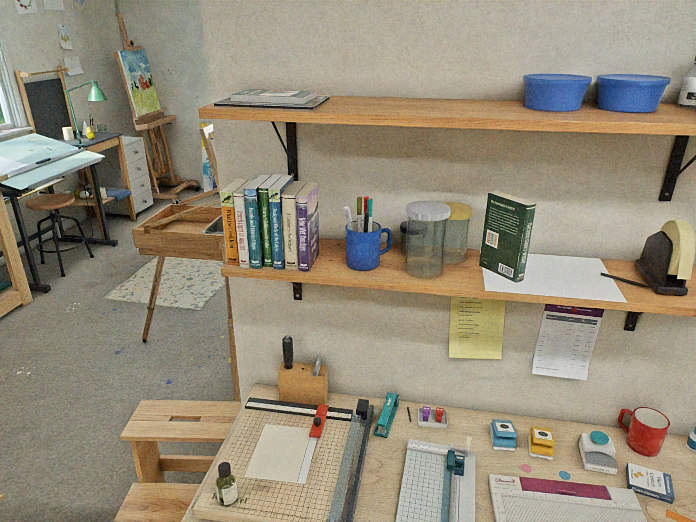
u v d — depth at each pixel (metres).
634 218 1.215
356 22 1.143
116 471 2.321
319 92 1.218
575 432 1.434
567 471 1.312
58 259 3.983
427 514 1.172
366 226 1.146
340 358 1.523
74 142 4.428
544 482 1.258
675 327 1.309
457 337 1.425
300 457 1.299
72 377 2.916
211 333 3.319
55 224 3.975
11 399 2.752
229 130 1.293
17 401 2.738
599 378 1.404
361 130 1.237
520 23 1.091
